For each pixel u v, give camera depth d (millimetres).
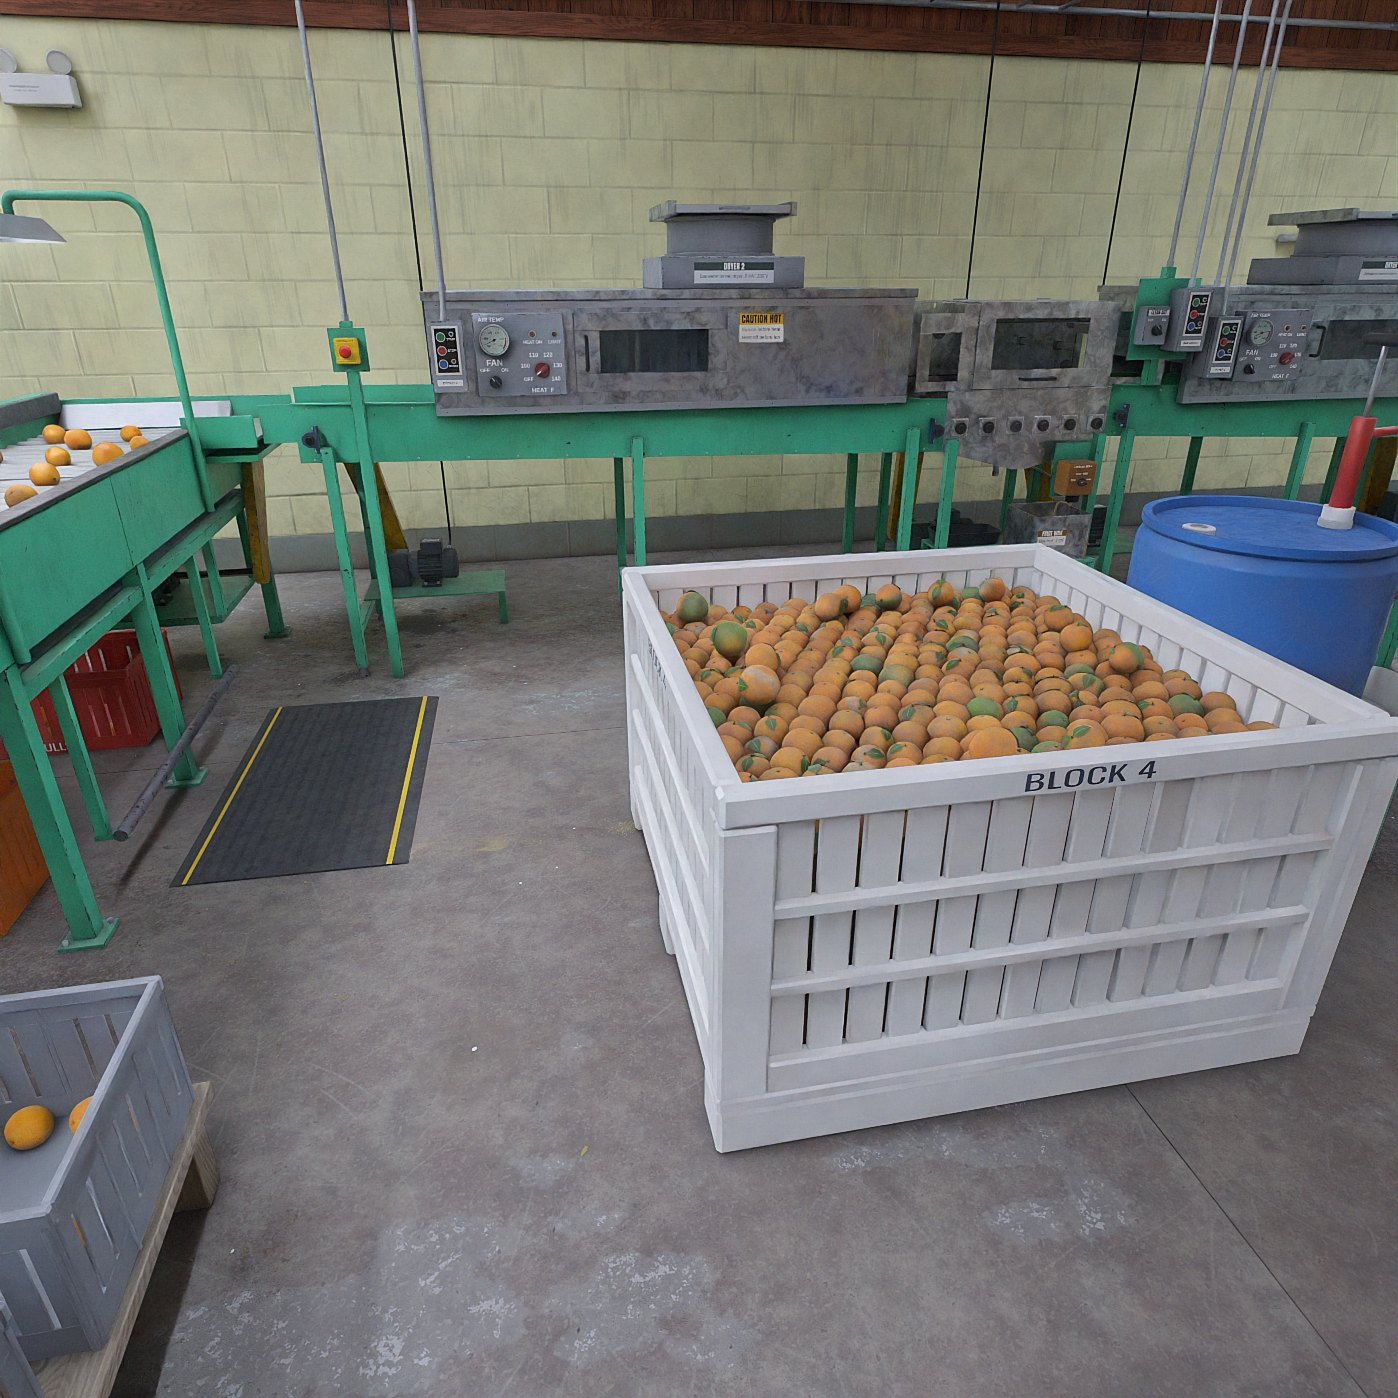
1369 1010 1961
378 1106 1744
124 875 2424
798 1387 1300
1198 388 3809
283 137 4142
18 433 3351
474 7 4116
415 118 4208
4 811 2244
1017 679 1970
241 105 4067
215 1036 1907
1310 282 3951
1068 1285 1429
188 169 4123
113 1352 1137
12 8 3776
